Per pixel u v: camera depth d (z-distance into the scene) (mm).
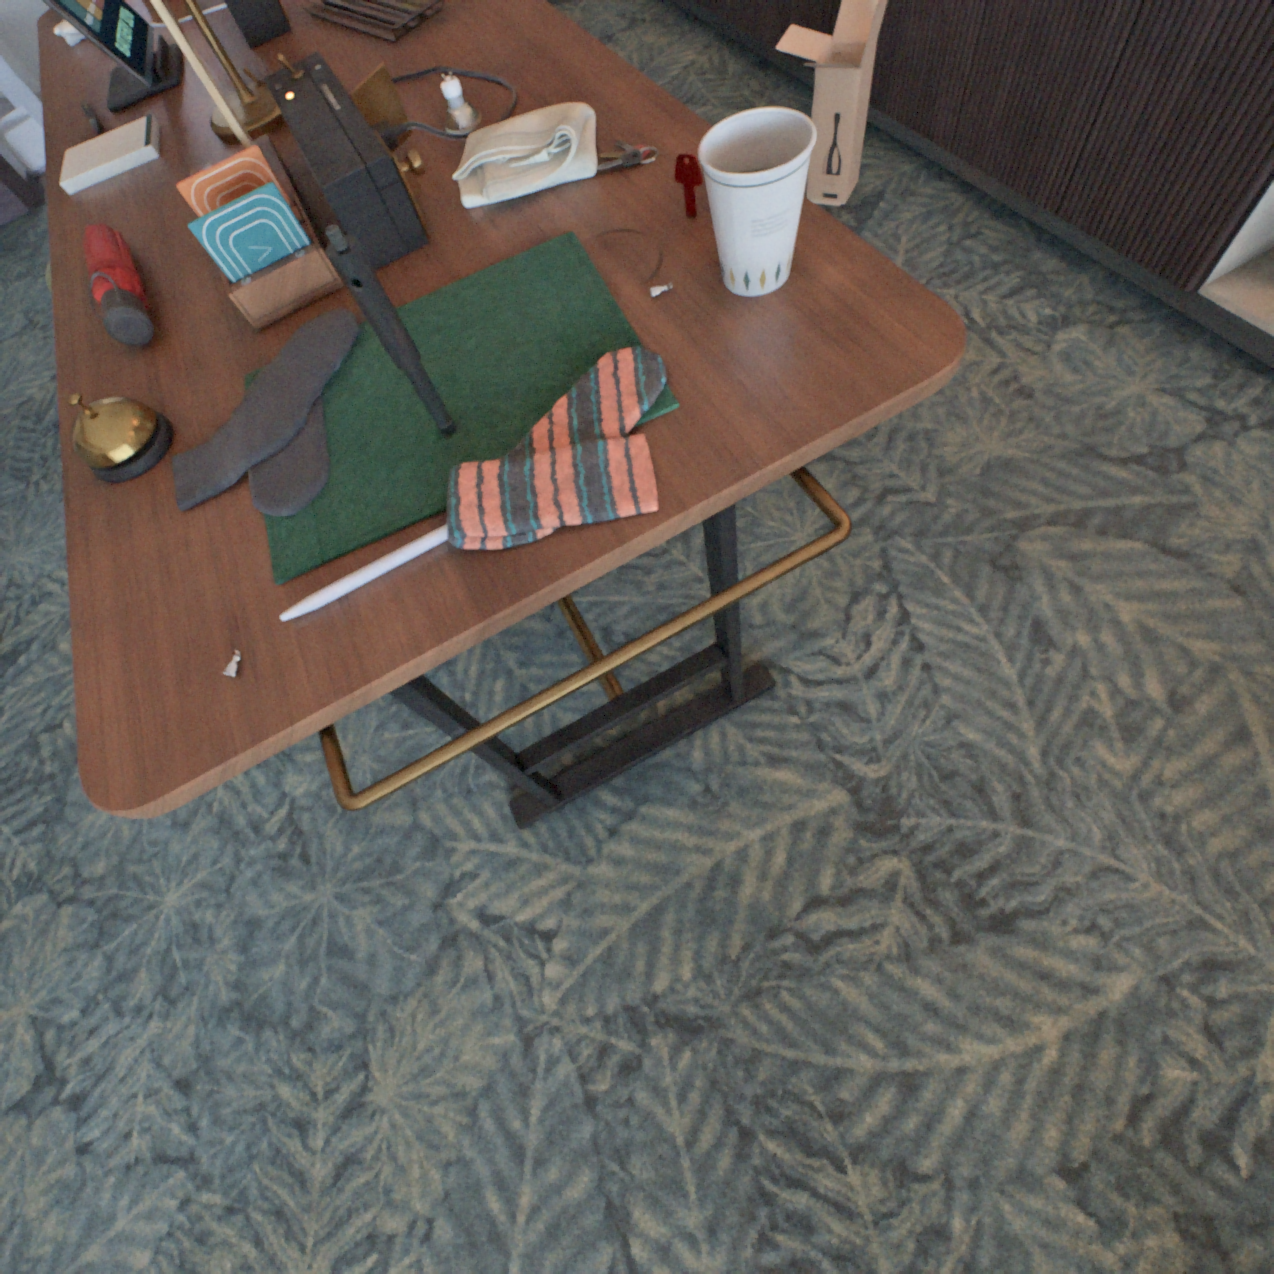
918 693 1290
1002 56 1572
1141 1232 904
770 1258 967
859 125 1828
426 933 1271
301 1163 1139
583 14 2891
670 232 641
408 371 503
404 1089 1159
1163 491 1377
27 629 1860
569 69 827
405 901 1306
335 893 1342
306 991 1266
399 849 1356
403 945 1269
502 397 577
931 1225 948
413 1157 1111
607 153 717
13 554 2018
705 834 1251
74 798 1572
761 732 1317
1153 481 1391
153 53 1092
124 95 1053
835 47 1750
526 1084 1126
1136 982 1026
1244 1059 962
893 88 1897
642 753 1323
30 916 1455
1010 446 1497
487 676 1498
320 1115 1167
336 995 1252
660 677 1141
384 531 534
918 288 543
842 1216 972
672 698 1386
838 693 1321
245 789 1491
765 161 539
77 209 927
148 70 1029
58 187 973
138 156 944
